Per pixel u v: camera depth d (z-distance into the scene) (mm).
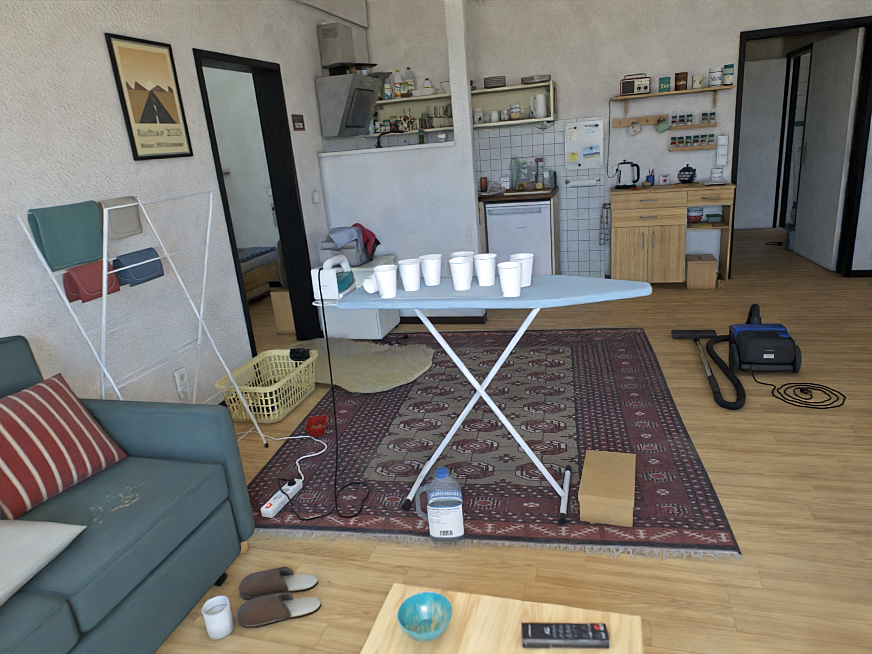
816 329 3916
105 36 2641
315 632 1812
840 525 2074
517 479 2508
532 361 3781
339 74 4473
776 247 6353
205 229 3301
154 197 2932
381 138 5728
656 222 4921
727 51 4758
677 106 4976
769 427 2756
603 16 4912
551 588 1904
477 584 1949
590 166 5292
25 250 2287
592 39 4987
